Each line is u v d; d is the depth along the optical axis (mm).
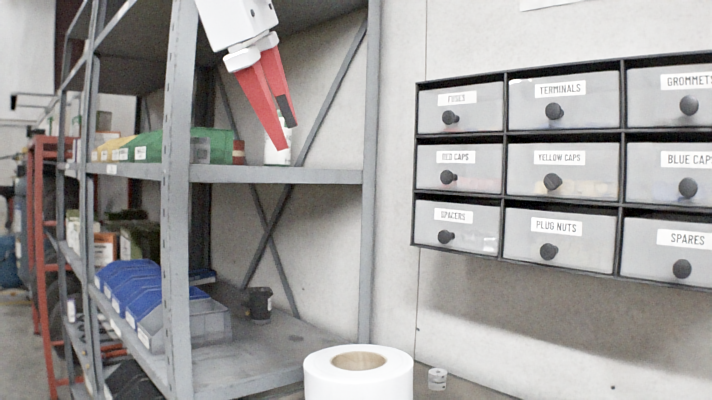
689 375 540
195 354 924
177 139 718
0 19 10029
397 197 977
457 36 860
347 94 1100
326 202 1157
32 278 2757
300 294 1242
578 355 673
